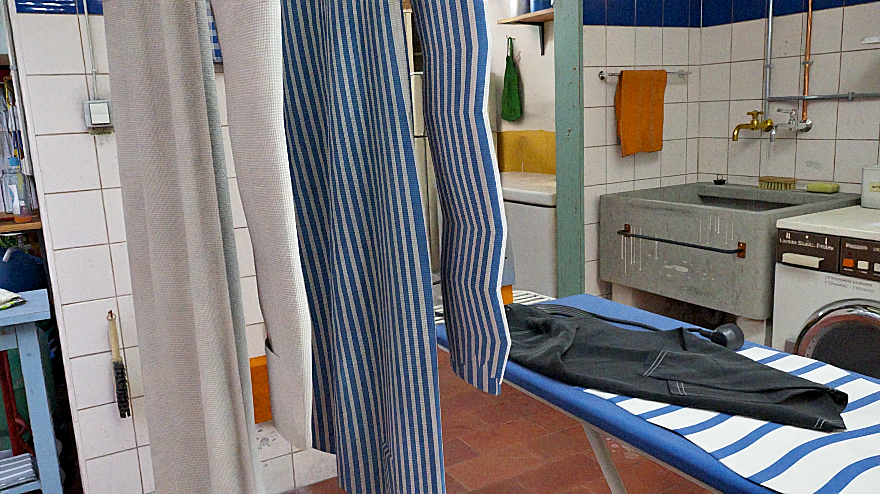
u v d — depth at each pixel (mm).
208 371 429
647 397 825
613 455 2503
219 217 437
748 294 2256
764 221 2186
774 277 2244
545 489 2302
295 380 394
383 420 579
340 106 500
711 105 3014
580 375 872
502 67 4271
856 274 1948
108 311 2006
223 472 443
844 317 1960
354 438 596
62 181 1904
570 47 2735
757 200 2783
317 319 653
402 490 533
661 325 1098
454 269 478
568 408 850
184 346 488
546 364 906
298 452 2362
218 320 426
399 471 534
